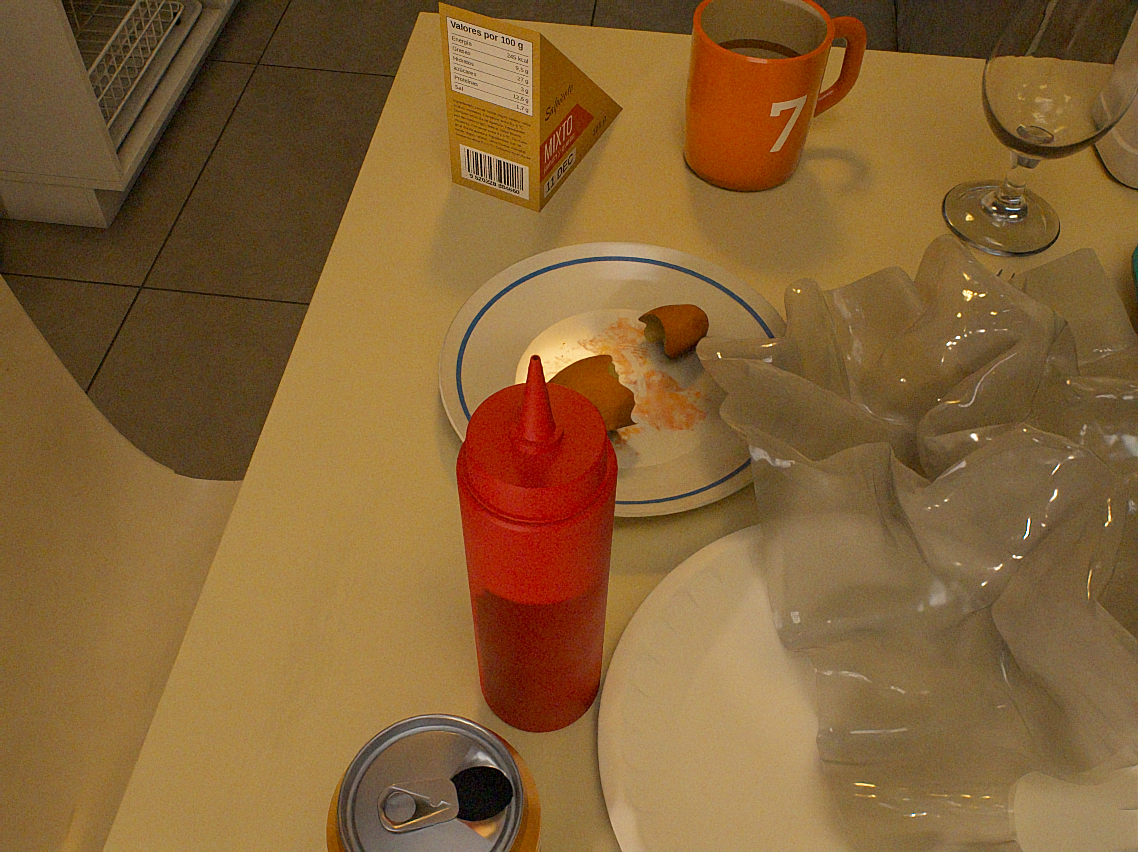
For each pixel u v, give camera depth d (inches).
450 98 25.41
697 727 18.30
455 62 24.58
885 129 29.11
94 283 66.22
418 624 19.58
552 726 18.14
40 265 67.02
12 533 30.72
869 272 25.62
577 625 15.78
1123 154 27.18
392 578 20.16
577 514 13.71
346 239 25.93
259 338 63.63
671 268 24.61
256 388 61.24
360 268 25.32
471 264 25.49
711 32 26.62
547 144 25.57
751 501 21.43
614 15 86.18
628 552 20.63
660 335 23.56
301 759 17.98
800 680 18.95
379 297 24.74
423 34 31.46
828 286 25.29
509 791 15.39
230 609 19.69
